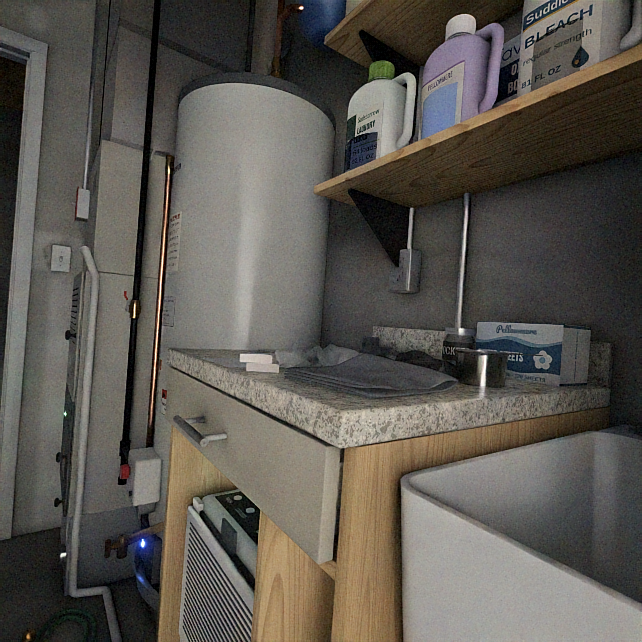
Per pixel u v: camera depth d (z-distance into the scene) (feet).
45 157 5.544
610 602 0.707
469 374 1.960
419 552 1.068
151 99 4.536
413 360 2.288
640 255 2.257
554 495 1.731
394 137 3.037
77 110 5.740
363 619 1.243
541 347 2.251
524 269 2.801
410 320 3.644
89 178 5.639
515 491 1.549
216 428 1.967
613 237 2.371
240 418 1.743
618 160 2.374
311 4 3.759
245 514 2.601
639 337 2.238
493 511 1.460
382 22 3.149
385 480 1.276
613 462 1.964
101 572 4.634
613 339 2.339
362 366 1.927
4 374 5.487
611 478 1.961
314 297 3.909
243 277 3.460
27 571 4.795
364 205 3.321
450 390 1.738
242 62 5.466
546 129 2.111
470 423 1.532
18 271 5.389
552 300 2.634
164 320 3.827
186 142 3.661
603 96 1.794
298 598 1.742
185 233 3.601
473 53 2.426
